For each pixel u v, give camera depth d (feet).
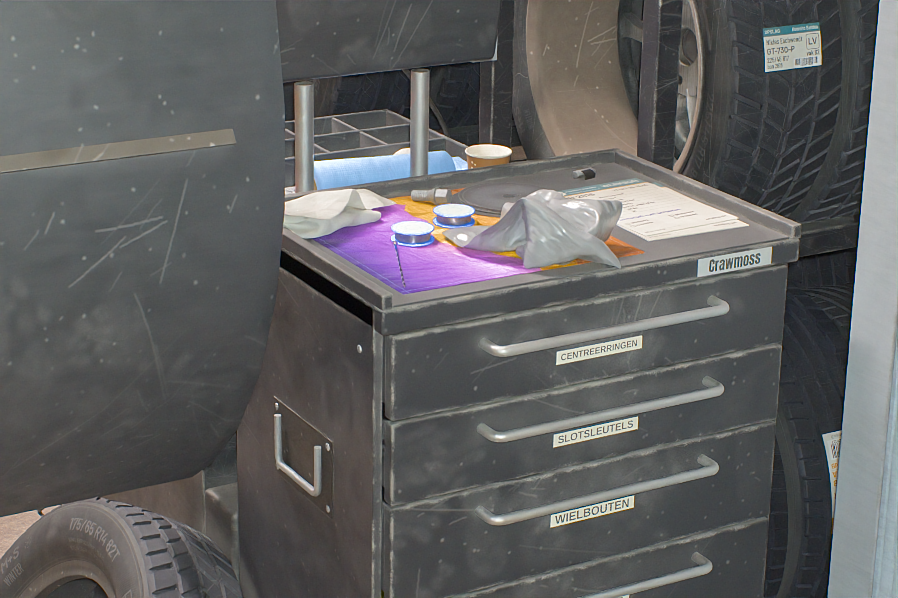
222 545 8.961
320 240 7.909
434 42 9.062
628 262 7.720
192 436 7.619
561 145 10.555
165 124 6.721
